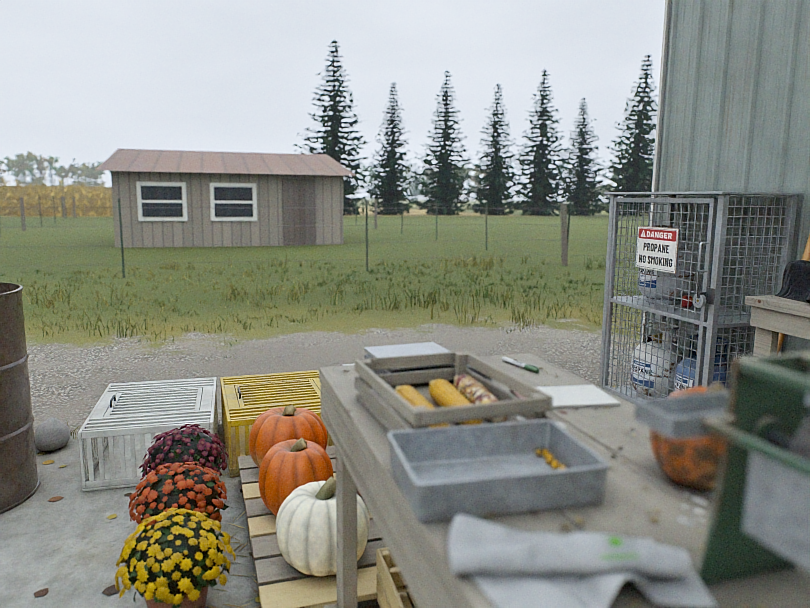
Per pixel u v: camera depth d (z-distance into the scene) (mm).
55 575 2154
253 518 2298
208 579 1803
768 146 3416
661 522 863
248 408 3051
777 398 708
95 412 2963
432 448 1036
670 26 4093
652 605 685
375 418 1241
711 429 669
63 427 3236
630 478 998
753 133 3506
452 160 47614
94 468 2940
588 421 1251
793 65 3244
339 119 45344
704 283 3221
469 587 714
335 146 45488
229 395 3236
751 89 3484
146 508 2145
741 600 696
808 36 3163
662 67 4135
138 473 2915
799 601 695
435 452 1038
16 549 2308
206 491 2182
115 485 2790
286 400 3174
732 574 730
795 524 578
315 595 1858
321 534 1870
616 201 3888
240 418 2905
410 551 900
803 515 570
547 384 1498
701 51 3848
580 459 975
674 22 4039
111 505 2642
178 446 2488
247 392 3292
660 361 3778
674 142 4096
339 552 1657
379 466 1059
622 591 709
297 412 2705
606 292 4018
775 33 3347
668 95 4112
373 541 2174
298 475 2216
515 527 845
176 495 2143
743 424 699
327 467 2313
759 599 698
